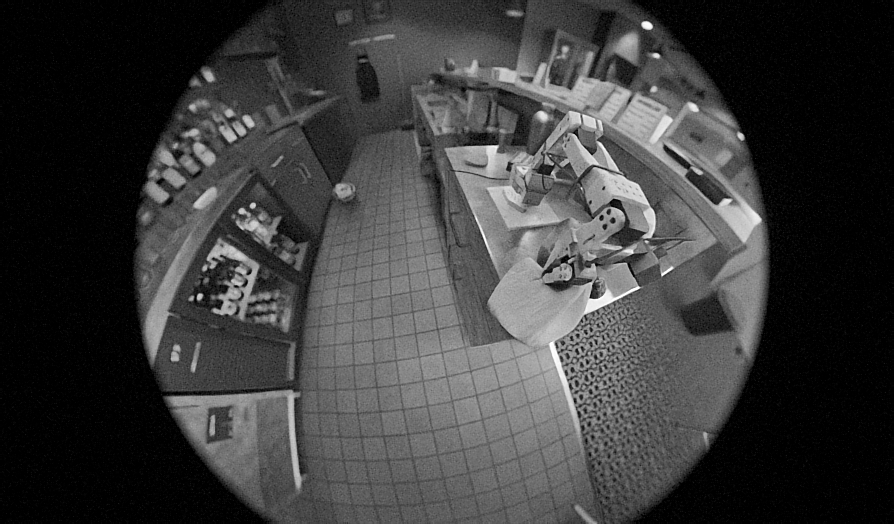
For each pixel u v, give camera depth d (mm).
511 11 987
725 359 648
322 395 800
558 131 182
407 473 603
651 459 461
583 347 959
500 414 787
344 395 818
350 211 1651
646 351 880
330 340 991
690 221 250
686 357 780
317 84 1813
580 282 176
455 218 638
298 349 921
